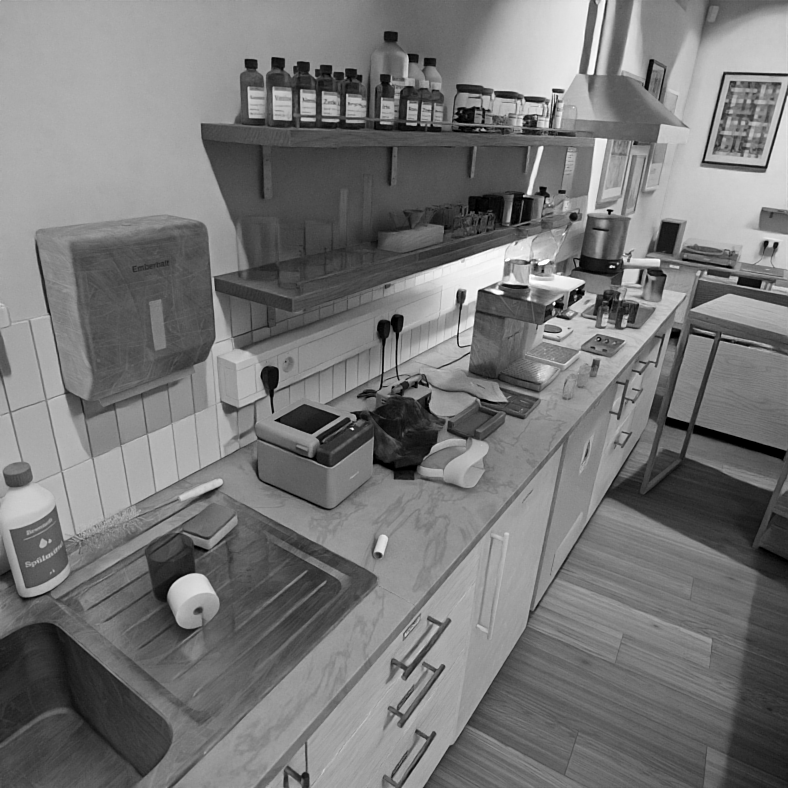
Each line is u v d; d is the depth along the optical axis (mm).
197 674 869
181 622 922
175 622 953
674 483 3109
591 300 2889
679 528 2754
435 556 1131
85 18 893
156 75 1015
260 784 734
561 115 2290
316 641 928
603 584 2387
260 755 759
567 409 1754
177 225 1009
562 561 2329
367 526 1203
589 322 2557
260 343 1380
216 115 1139
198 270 1060
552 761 1700
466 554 1174
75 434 1065
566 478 1940
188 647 912
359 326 1620
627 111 2399
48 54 864
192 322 1081
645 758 1720
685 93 4727
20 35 827
